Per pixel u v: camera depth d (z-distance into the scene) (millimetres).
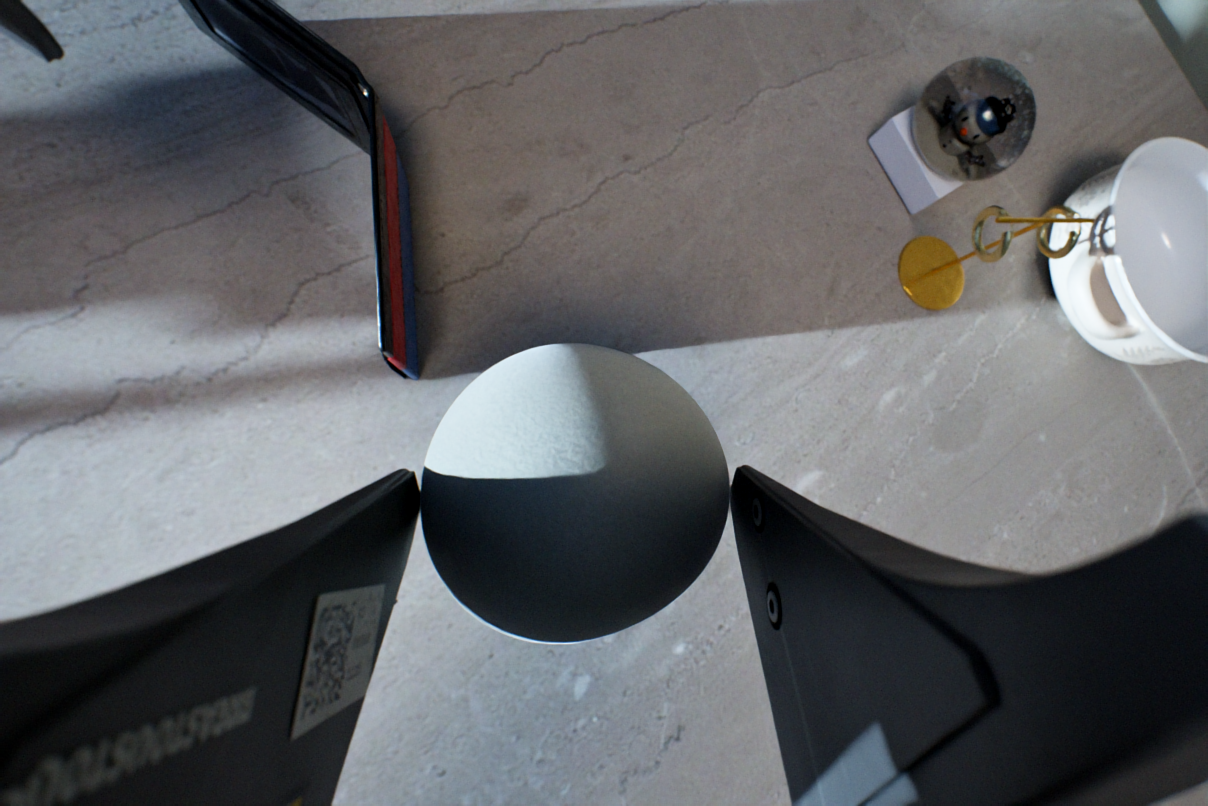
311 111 282
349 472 267
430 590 271
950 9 433
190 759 62
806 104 379
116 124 258
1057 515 396
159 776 58
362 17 298
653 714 294
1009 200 424
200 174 266
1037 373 408
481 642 274
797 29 385
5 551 227
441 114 304
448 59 309
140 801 56
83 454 238
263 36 240
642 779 288
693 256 337
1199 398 458
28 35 94
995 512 379
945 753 67
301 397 266
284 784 82
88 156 253
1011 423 394
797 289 356
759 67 371
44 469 234
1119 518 413
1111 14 492
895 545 92
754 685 313
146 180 259
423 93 302
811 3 392
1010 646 57
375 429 273
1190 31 523
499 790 268
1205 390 462
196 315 257
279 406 262
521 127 316
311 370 268
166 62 268
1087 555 399
